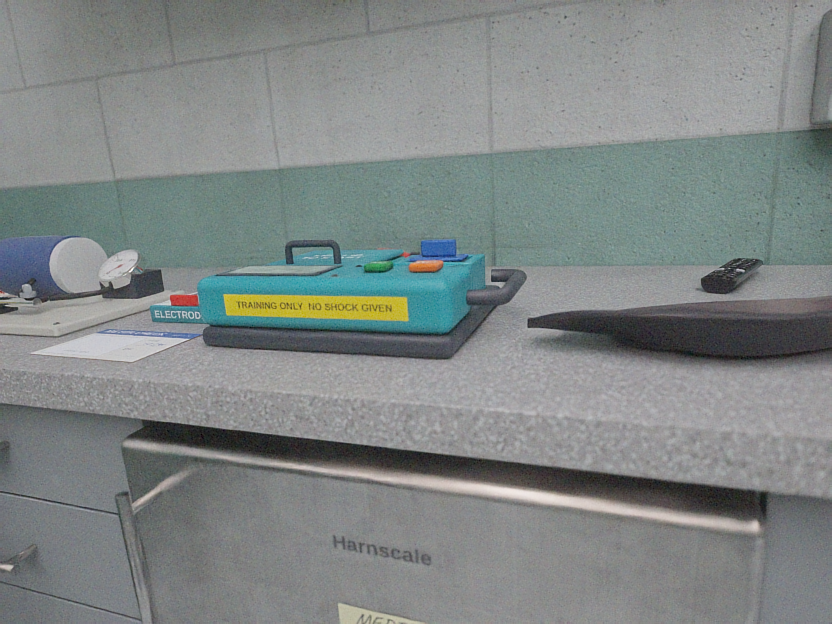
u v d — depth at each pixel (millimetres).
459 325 526
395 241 1058
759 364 437
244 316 551
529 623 418
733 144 836
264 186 1123
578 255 952
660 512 366
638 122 871
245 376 481
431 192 1010
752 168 835
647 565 374
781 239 847
